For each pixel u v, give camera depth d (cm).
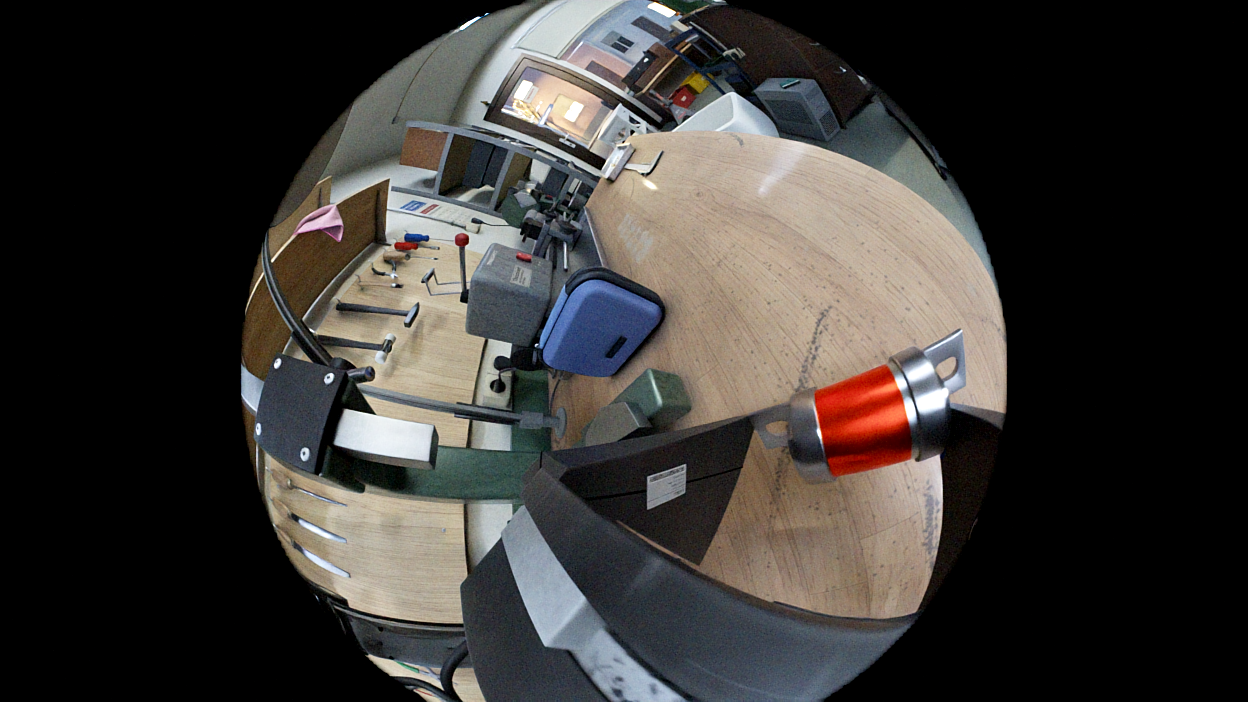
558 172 96.3
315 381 5.6
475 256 71.9
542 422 42.8
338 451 6.5
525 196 70.8
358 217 30.1
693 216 23.0
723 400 17.1
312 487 11.9
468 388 45.4
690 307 21.8
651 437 7.1
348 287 34.0
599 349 24.9
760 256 15.6
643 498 5.2
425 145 54.6
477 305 27.2
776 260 14.3
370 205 33.0
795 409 6.6
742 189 17.2
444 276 57.7
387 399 25.8
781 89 36.7
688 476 6.4
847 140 39.5
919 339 5.8
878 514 6.1
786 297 13.6
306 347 11.3
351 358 28.6
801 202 12.1
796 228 12.8
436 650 6.3
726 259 18.6
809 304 12.1
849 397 5.1
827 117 36.3
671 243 25.9
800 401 6.6
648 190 33.6
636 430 16.9
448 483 15.0
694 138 24.4
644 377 19.1
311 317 22.7
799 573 8.6
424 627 7.5
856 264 9.1
